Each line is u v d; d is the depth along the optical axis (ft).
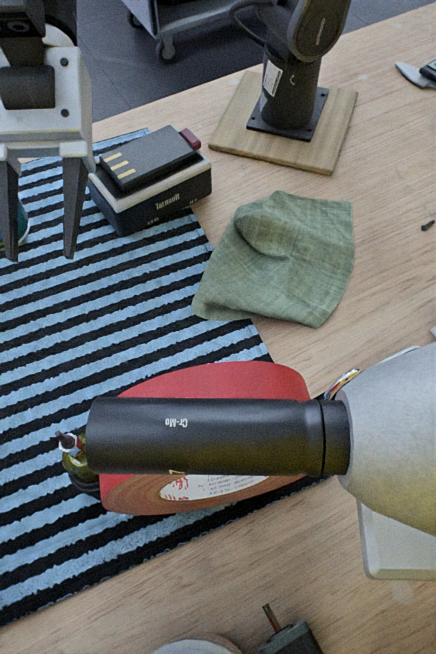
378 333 1.545
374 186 1.857
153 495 1.051
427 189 1.846
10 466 1.343
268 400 0.568
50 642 1.151
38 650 1.143
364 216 1.784
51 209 1.806
